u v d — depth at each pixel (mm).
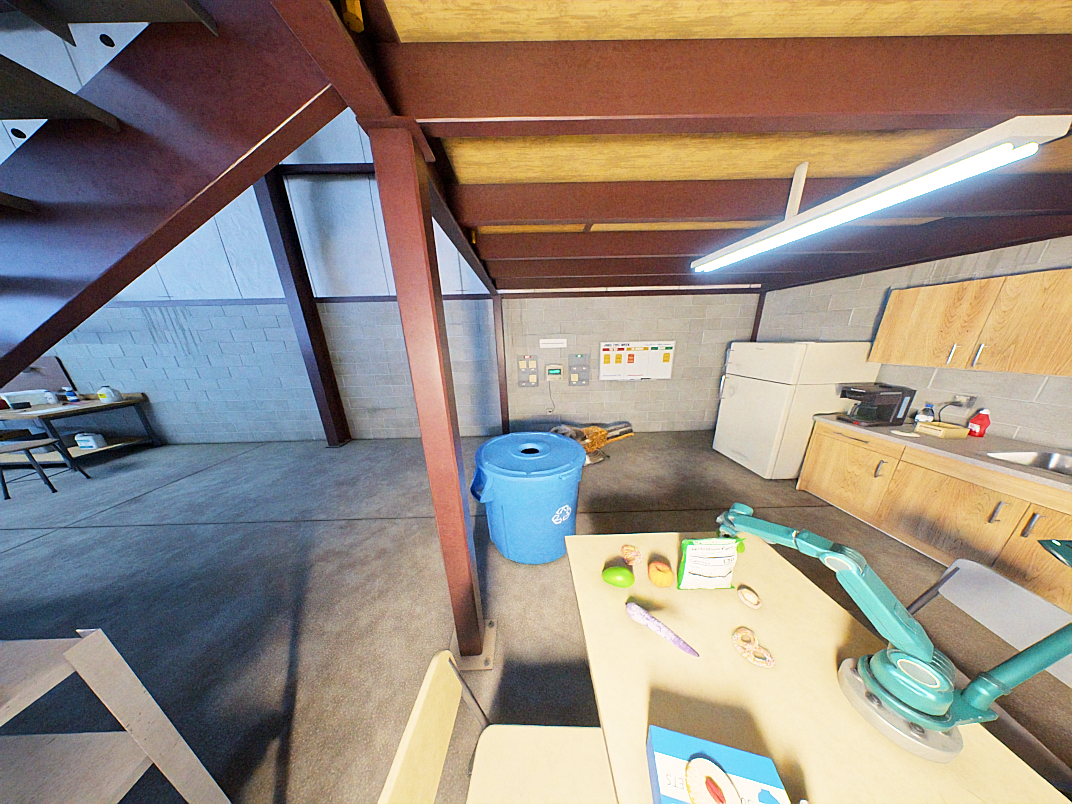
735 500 2179
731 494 2261
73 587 1526
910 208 1294
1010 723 686
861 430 1812
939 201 1287
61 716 992
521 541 1547
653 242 1863
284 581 1533
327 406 3321
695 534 1061
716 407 3674
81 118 530
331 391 3475
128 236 594
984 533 1361
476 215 1275
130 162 554
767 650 669
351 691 1044
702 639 696
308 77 519
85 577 1591
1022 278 1360
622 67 662
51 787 441
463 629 1097
